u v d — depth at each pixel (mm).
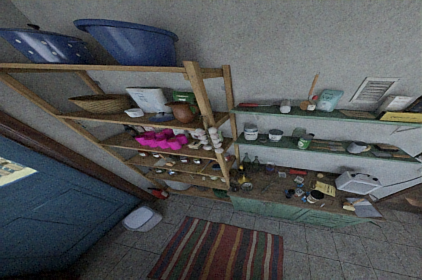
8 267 815
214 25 541
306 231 1391
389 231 1409
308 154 1081
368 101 658
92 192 1154
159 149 896
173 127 645
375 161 1004
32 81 693
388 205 1682
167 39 483
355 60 548
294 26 501
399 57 517
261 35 539
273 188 1065
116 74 808
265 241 1298
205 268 1112
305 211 1067
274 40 544
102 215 1259
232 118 875
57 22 637
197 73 418
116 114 786
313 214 1108
